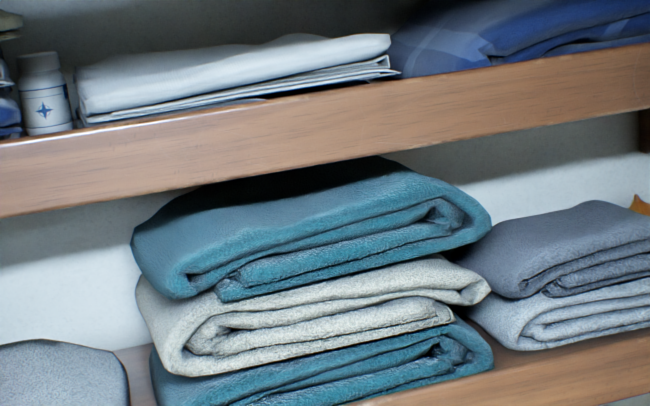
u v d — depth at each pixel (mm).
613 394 978
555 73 886
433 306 1004
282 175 1130
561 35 938
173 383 1014
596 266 1078
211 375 974
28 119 1032
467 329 1021
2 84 829
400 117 854
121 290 1202
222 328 943
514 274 1049
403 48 1104
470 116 872
